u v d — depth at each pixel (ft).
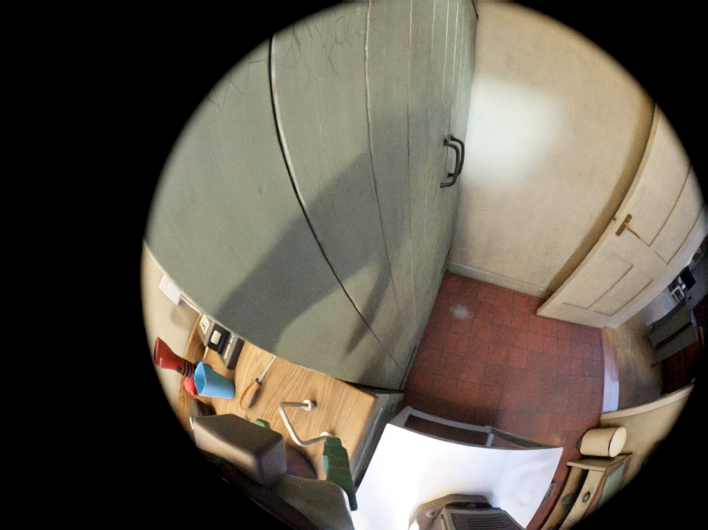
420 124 0.688
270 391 0.655
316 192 0.328
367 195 0.538
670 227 0.858
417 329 2.614
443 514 0.402
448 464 0.871
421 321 2.815
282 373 0.750
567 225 2.774
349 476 0.171
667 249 1.149
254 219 0.197
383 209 0.679
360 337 0.775
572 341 3.734
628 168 1.223
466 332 4.007
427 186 1.155
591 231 2.572
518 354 3.647
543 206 2.736
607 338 3.620
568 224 2.747
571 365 3.324
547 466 0.701
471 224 3.677
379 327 1.001
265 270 0.251
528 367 3.433
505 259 4.093
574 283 2.988
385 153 0.535
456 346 3.802
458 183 2.763
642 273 1.931
